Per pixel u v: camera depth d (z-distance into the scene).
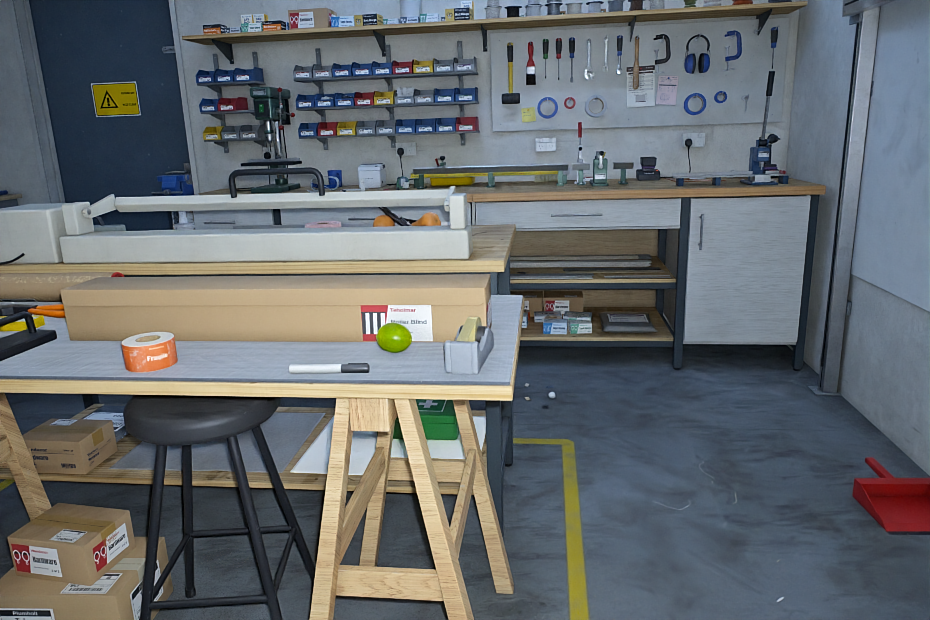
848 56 2.908
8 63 4.057
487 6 3.452
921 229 2.318
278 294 1.328
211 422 1.370
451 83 3.775
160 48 4.033
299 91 3.889
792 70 3.549
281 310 1.340
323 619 1.319
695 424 2.750
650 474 2.372
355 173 3.970
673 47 3.574
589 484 2.320
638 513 2.138
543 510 2.173
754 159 3.190
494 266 1.685
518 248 3.935
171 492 2.364
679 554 1.928
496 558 1.766
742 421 2.762
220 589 1.848
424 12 3.698
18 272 1.851
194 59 3.915
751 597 1.745
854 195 2.781
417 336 1.318
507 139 3.815
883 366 2.611
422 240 1.704
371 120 3.881
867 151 2.708
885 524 2.022
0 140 4.188
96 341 1.403
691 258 3.198
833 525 2.038
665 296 3.811
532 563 1.911
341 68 3.805
